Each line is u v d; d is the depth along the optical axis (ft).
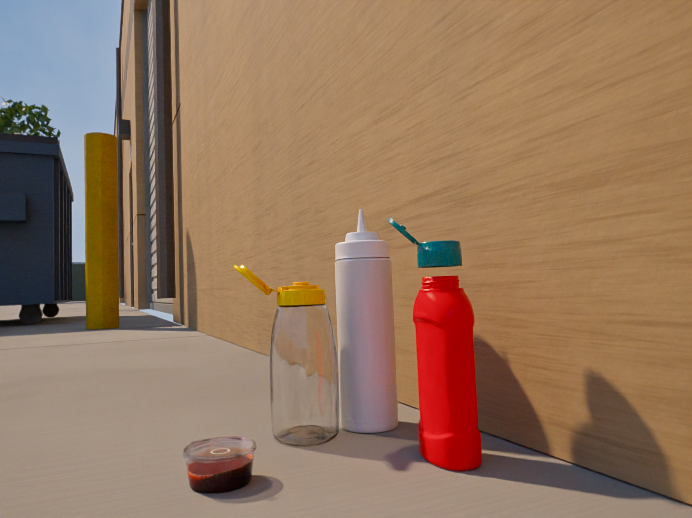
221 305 6.226
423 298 1.647
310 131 3.509
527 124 1.719
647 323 1.346
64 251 14.274
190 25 8.160
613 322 1.436
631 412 1.390
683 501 1.267
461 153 2.036
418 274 2.323
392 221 1.688
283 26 4.005
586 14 1.506
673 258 1.283
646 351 1.350
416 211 2.333
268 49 4.370
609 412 1.450
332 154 3.177
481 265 1.935
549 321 1.642
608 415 1.453
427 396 1.637
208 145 6.882
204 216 7.207
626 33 1.392
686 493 1.260
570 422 1.572
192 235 8.194
